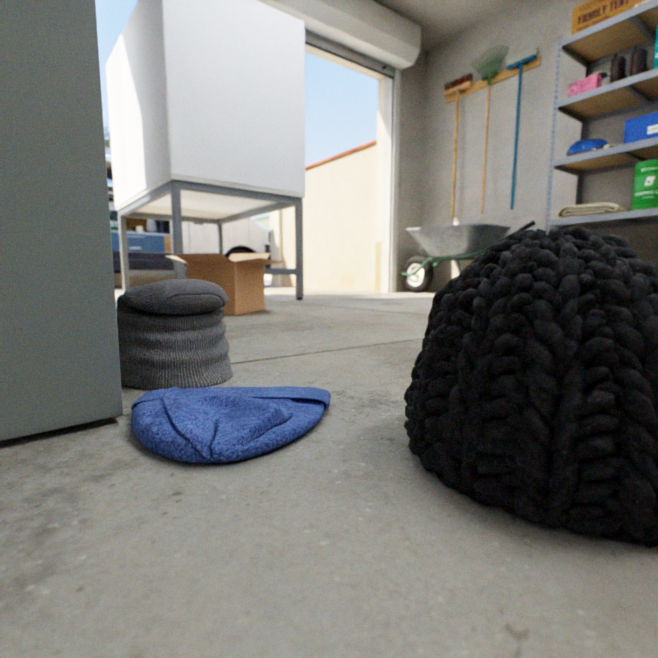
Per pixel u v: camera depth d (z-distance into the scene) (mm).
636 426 231
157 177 2498
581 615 191
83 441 394
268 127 2656
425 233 3838
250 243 7405
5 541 244
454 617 189
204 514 272
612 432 238
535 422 249
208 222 3874
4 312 366
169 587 208
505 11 3691
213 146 2451
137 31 2575
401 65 4060
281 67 2669
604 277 263
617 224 3116
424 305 2362
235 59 2478
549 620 188
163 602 198
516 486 261
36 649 173
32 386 385
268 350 891
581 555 232
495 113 3840
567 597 201
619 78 2711
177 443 345
